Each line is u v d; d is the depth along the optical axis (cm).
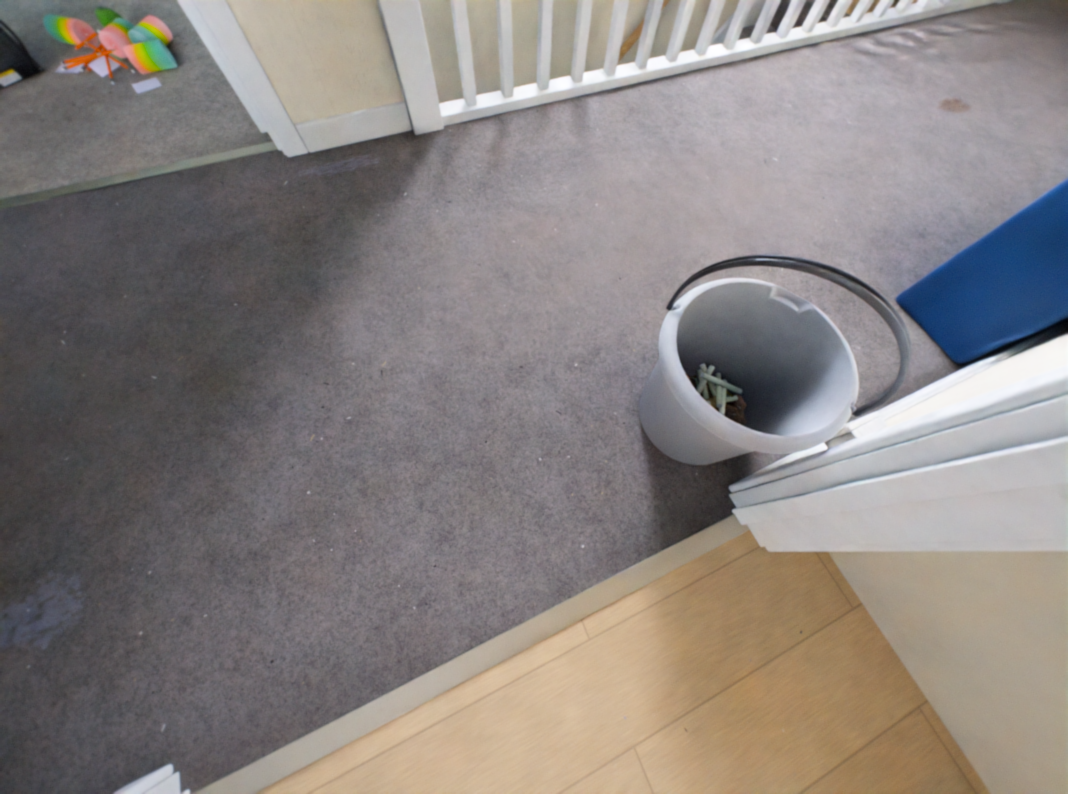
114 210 96.0
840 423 50.1
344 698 57.8
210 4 77.4
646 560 67.1
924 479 37.1
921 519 40.0
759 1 219.2
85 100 113.2
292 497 69.5
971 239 104.0
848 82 133.9
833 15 141.0
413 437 75.0
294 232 95.4
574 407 79.0
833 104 127.9
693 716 58.6
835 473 48.0
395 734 56.3
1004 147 121.9
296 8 83.8
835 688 60.8
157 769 53.7
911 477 38.2
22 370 77.5
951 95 133.1
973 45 148.3
